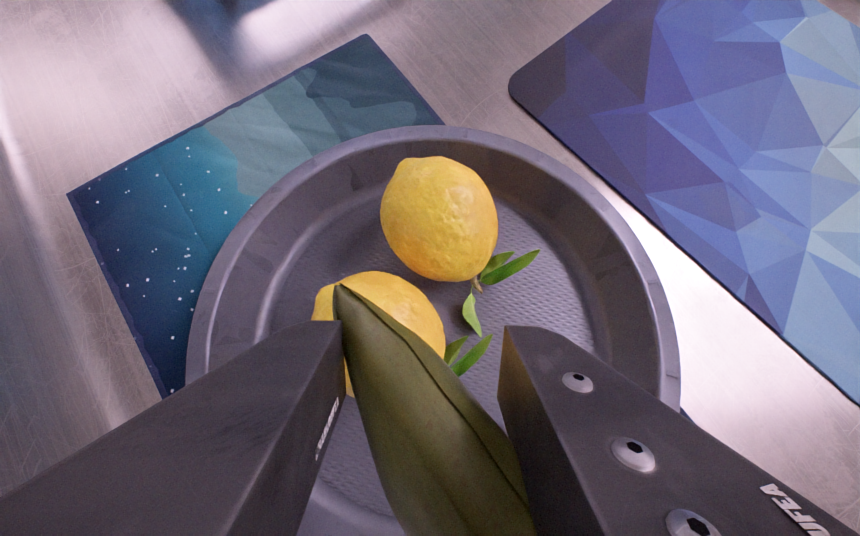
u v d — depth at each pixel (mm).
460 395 83
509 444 80
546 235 231
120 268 227
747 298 218
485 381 205
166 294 222
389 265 225
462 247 171
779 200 237
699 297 221
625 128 254
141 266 228
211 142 254
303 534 167
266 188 243
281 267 224
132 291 223
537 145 253
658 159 246
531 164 212
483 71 271
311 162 216
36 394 172
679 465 51
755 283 221
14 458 149
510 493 70
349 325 96
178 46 280
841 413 202
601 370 75
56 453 164
